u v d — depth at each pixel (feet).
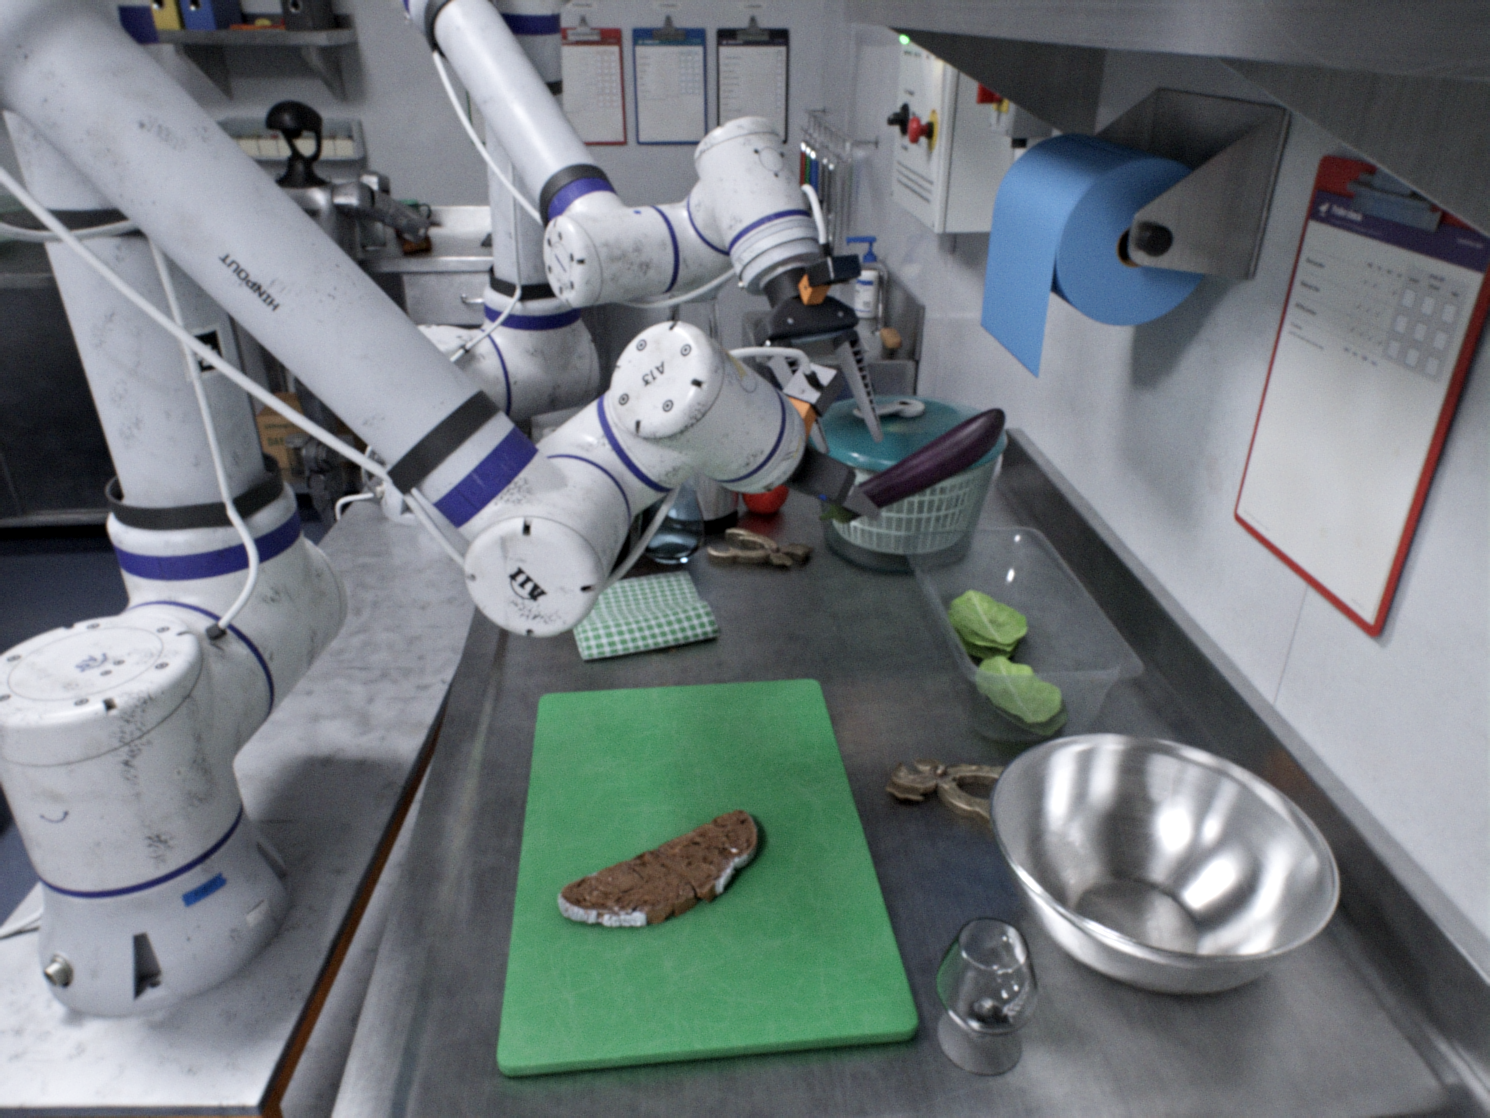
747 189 3.773
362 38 10.778
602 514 2.657
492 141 5.248
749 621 4.238
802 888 2.906
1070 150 3.590
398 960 2.704
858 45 9.295
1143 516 4.153
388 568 5.280
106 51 2.223
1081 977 2.697
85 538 11.448
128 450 3.026
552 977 2.640
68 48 2.186
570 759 3.397
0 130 10.893
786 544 4.845
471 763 3.406
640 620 4.096
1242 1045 2.529
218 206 2.292
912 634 4.155
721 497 4.882
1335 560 2.936
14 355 9.905
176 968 2.965
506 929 2.827
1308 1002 2.639
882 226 8.588
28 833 2.801
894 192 6.491
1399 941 2.666
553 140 4.098
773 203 3.761
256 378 12.233
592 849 3.037
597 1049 2.461
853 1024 2.522
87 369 2.964
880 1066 2.469
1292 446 3.113
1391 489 2.707
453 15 4.378
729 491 4.907
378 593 5.056
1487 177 1.955
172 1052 2.859
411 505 2.578
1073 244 3.338
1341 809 2.882
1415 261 2.599
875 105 8.695
